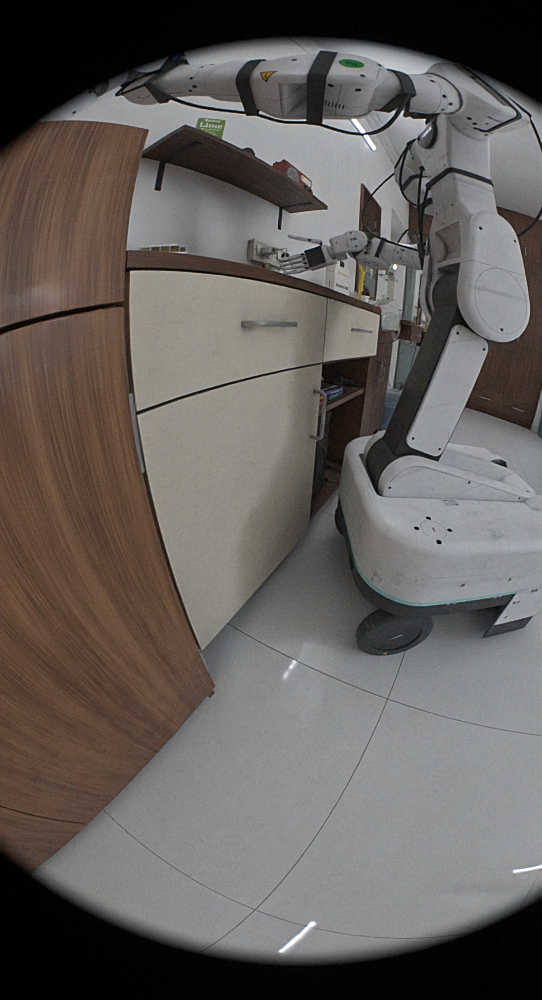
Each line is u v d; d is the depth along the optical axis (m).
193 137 0.247
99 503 0.218
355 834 0.293
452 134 0.161
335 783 0.399
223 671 0.614
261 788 0.384
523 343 2.420
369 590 0.583
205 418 0.410
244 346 0.427
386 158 1.260
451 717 0.508
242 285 0.365
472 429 2.408
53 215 0.073
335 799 0.367
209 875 0.183
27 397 0.131
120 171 0.087
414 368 0.564
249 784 0.389
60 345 0.139
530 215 1.436
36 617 0.168
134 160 0.087
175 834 0.256
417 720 0.514
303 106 0.122
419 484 0.569
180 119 0.227
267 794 0.373
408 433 0.558
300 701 0.565
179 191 0.437
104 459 0.211
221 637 0.694
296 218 0.881
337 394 0.986
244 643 0.687
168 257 0.239
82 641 0.219
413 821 0.302
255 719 0.520
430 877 0.162
